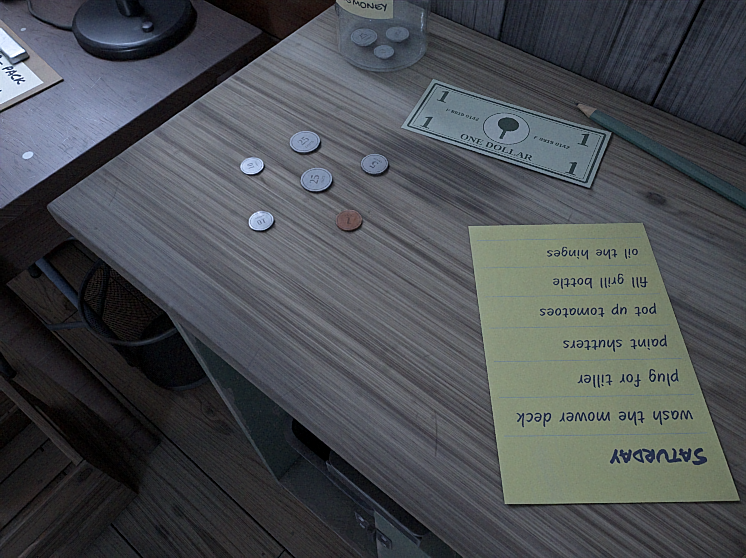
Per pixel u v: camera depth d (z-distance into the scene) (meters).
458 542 0.297
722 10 0.398
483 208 0.419
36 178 0.665
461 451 0.322
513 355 0.353
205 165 0.449
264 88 0.499
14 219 0.703
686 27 0.421
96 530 1.137
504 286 0.381
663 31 0.433
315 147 0.455
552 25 0.488
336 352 0.357
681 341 0.356
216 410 1.300
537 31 0.501
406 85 0.497
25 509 1.188
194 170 0.446
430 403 0.338
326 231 0.410
